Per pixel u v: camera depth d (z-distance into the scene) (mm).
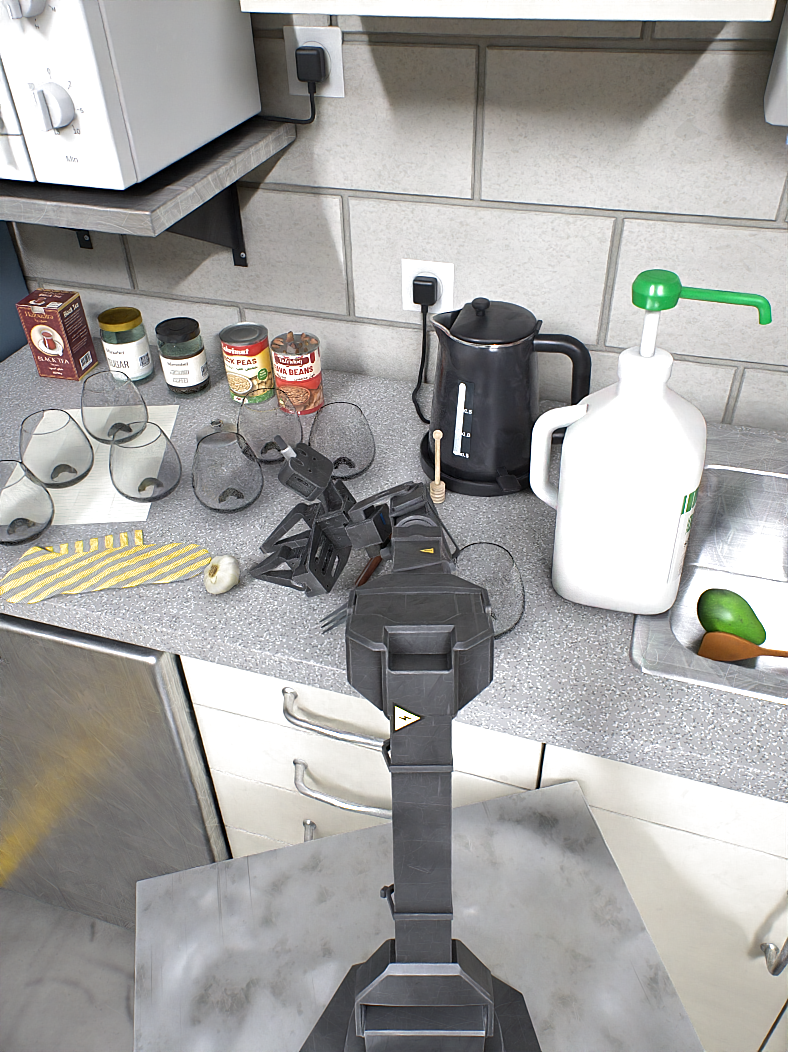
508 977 788
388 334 1375
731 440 1234
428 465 1171
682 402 882
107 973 1559
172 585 1025
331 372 1430
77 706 1135
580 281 1225
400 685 536
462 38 1090
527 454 1142
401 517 826
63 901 1585
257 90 1165
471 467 1133
